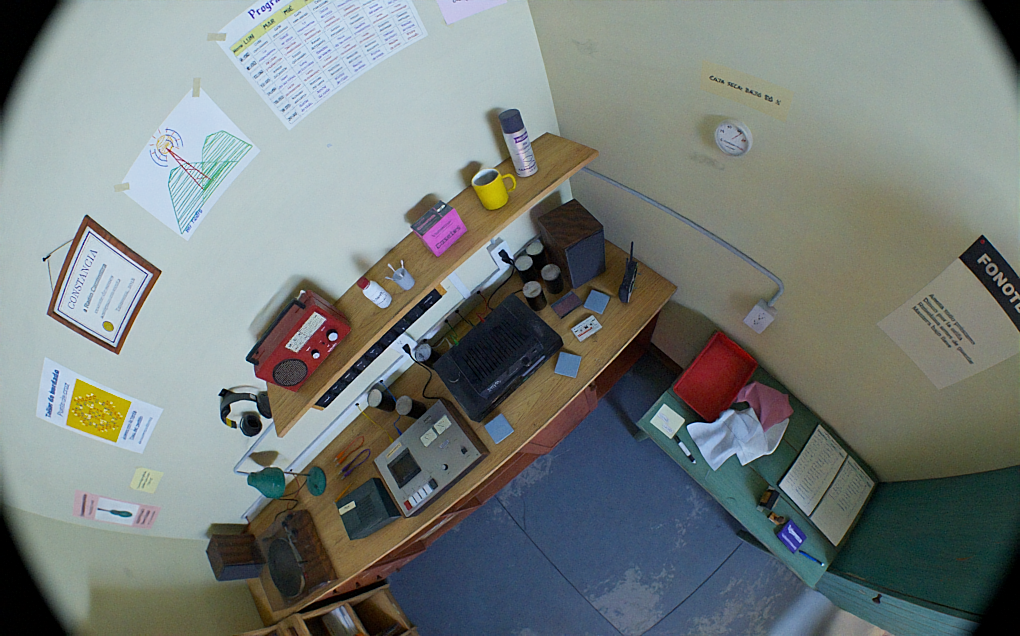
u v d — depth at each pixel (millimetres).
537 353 1042
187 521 738
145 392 467
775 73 331
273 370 623
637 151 790
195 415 634
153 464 540
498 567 1426
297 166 547
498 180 749
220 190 444
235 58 308
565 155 864
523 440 1001
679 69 486
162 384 509
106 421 362
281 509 1075
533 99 841
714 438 877
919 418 361
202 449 699
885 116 207
